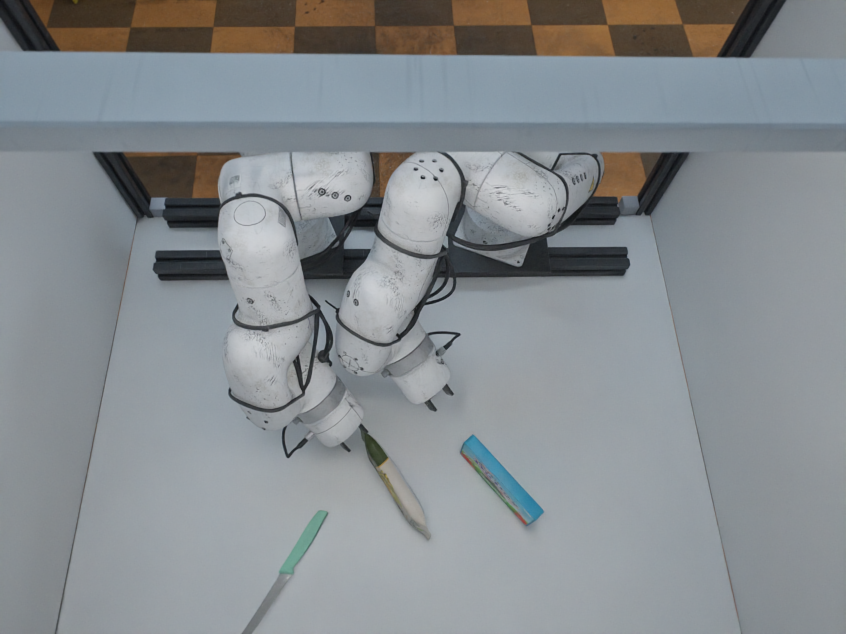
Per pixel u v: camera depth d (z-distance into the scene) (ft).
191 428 3.262
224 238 2.078
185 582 2.950
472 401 3.391
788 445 2.584
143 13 7.804
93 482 3.125
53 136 0.729
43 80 0.738
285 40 7.713
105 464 3.165
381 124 0.735
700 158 3.301
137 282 3.608
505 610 2.959
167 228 3.770
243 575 2.974
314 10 7.959
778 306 2.640
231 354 2.275
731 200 3.000
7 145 0.740
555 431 3.340
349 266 3.563
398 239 2.263
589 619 2.959
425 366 2.798
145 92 0.737
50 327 2.833
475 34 7.903
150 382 3.358
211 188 6.731
